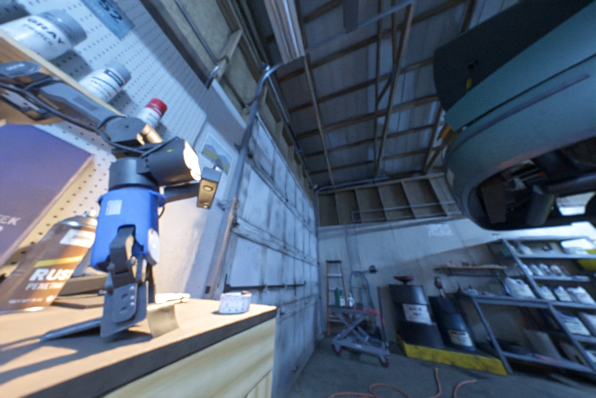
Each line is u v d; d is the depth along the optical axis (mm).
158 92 797
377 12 2589
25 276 288
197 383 183
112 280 158
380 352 2154
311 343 2422
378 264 3631
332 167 4718
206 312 297
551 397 1774
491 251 3080
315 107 2634
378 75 2979
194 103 991
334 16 2676
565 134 659
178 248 795
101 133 263
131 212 196
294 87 3445
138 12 765
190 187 282
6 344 157
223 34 1664
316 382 1728
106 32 640
